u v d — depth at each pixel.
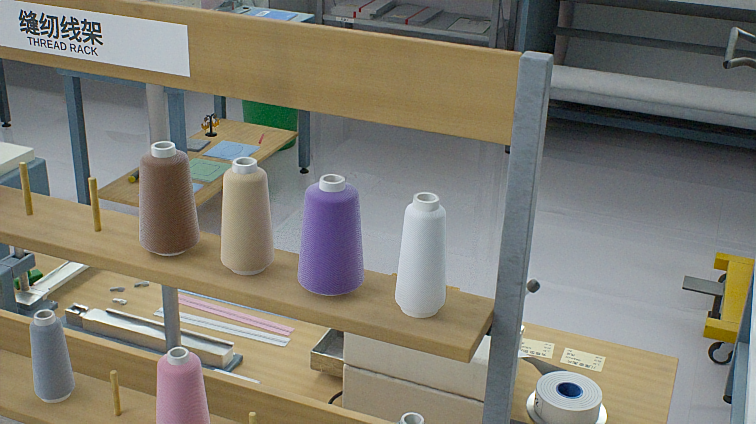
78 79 3.573
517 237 0.800
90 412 1.062
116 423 1.046
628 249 3.967
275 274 0.886
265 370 1.723
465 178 4.616
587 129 5.333
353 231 0.824
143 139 4.955
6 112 5.027
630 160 4.913
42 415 1.054
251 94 0.855
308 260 0.832
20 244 0.946
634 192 4.527
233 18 0.830
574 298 3.573
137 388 1.526
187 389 0.978
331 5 6.068
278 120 4.773
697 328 3.403
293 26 0.810
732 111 4.463
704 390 3.053
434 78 0.778
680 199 4.468
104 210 1.002
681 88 4.532
